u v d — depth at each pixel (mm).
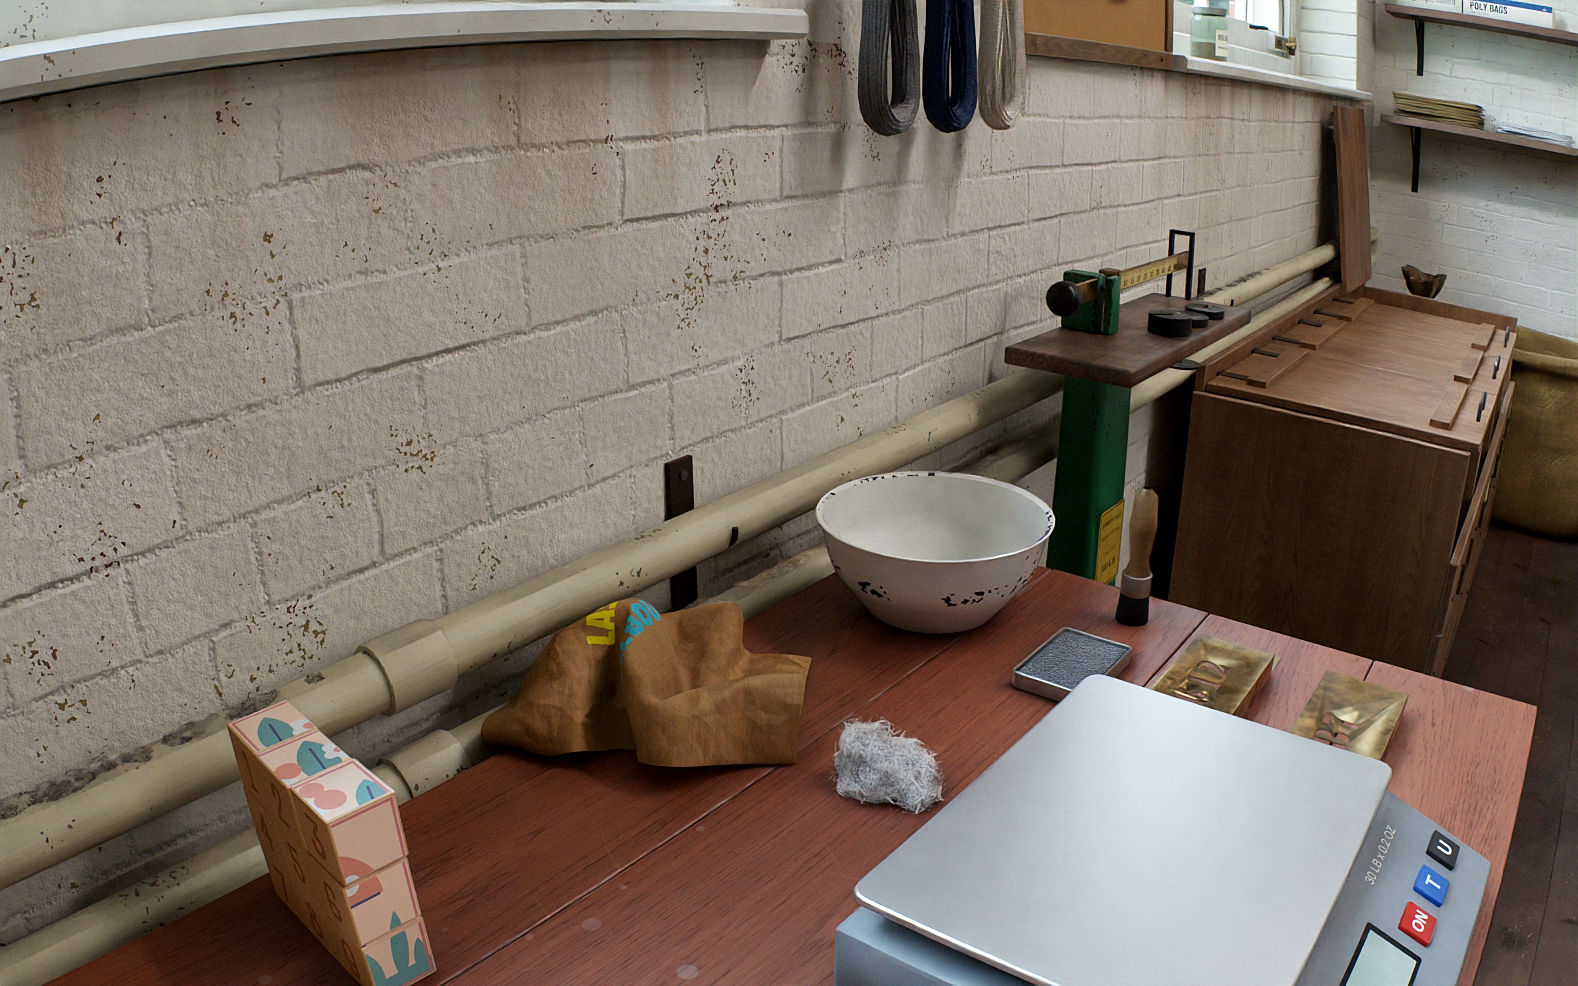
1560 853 1712
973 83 1221
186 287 671
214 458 717
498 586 953
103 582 664
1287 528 1965
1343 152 2791
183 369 683
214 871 707
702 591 1170
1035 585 1131
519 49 836
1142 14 1698
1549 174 3091
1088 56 1552
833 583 1141
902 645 1020
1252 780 663
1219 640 1011
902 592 987
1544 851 1726
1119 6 1624
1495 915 1592
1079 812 645
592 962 643
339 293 769
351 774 590
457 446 887
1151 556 2281
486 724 865
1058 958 530
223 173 671
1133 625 1043
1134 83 1747
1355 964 537
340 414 794
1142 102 1786
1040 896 576
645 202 985
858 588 1019
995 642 1022
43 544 622
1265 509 1984
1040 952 535
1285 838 606
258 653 776
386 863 583
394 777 831
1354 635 1928
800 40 1092
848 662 993
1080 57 1533
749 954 653
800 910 692
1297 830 612
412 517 867
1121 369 1288
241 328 712
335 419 791
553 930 668
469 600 931
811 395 1241
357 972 602
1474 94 3182
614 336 995
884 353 1334
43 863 587
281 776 584
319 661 822
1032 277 1589
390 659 801
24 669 623
